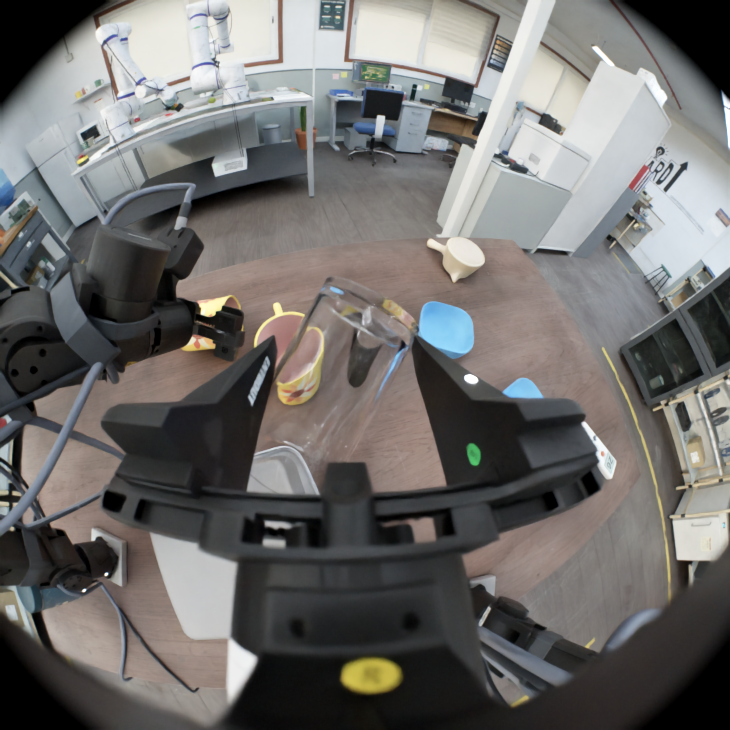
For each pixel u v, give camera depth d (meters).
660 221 1.962
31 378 0.067
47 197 1.013
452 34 1.255
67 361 0.090
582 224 1.614
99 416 0.307
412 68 1.761
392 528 0.052
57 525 0.200
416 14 1.017
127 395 0.334
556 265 1.918
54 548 0.111
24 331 0.058
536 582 0.277
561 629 0.695
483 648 0.066
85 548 0.165
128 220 1.310
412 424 0.376
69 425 0.085
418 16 1.044
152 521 0.051
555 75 1.574
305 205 1.787
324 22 1.039
